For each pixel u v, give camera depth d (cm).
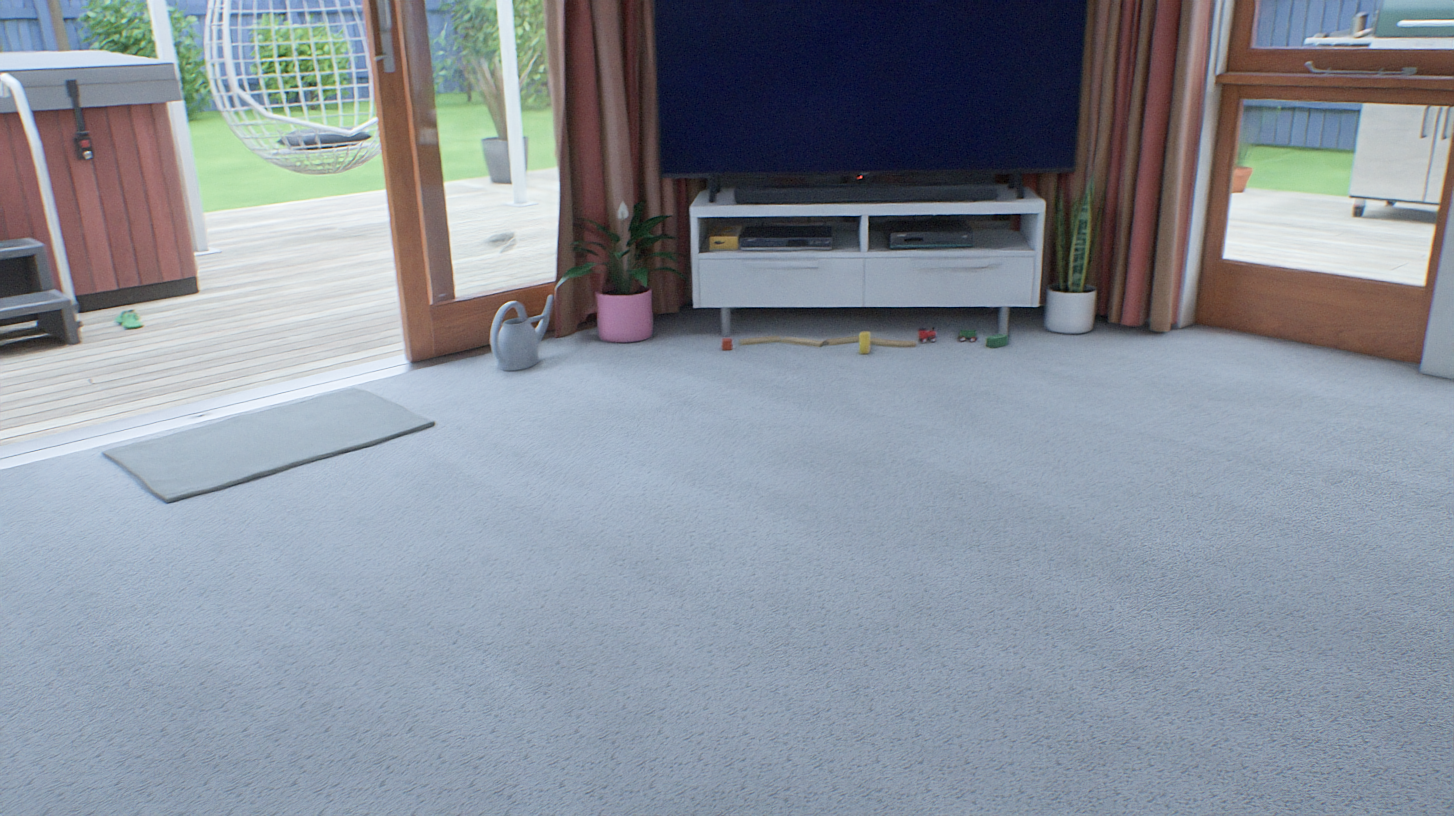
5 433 341.6
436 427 337.1
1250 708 196.9
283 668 216.2
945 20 394.3
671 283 437.5
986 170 409.3
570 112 399.9
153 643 226.2
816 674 209.5
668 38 403.9
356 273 534.5
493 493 290.6
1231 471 292.3
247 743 194.6
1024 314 438.2
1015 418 332.1
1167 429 320.9
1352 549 250.9
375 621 231.7
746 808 175.6
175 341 431.8
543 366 391.0
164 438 330.9
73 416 354.4
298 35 1379.7
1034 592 236.1
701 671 211.4
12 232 451.6
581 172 405.4
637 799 178.2
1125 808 173.7
